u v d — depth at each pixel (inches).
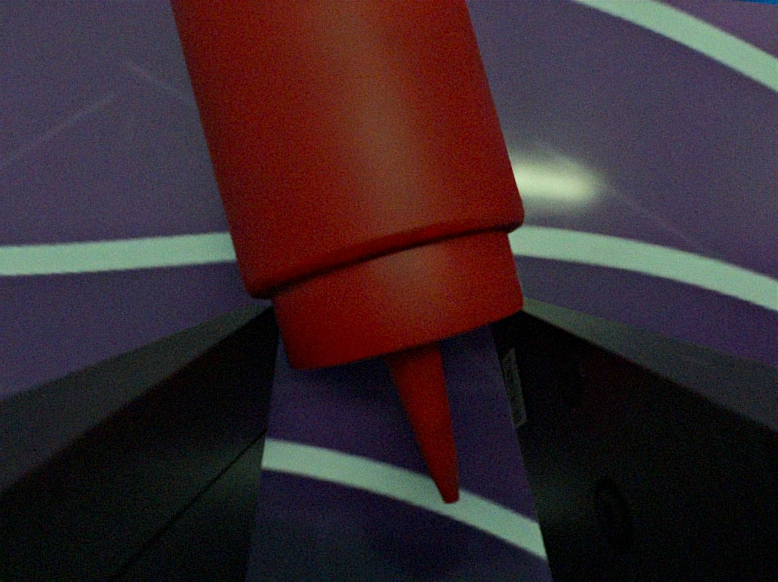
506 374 3.82
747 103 4.63
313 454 4.54
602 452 2.26
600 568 2.32
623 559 2.10
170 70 4.67
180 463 2.04
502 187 2.78
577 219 4.60
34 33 4.69
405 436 4.54
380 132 2.45
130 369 2.09
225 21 2.63
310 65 2.47
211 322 3.25
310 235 2.50
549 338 2.89
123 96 4.66
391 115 2.47
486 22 4.67
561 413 2.74
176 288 4.60
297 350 2.94
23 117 4.66
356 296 2.61
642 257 4.59
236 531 2.81
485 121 2.82
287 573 4.50
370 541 4.51
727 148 4.62
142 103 4.66
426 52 2.59
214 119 2.85
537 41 4.66
